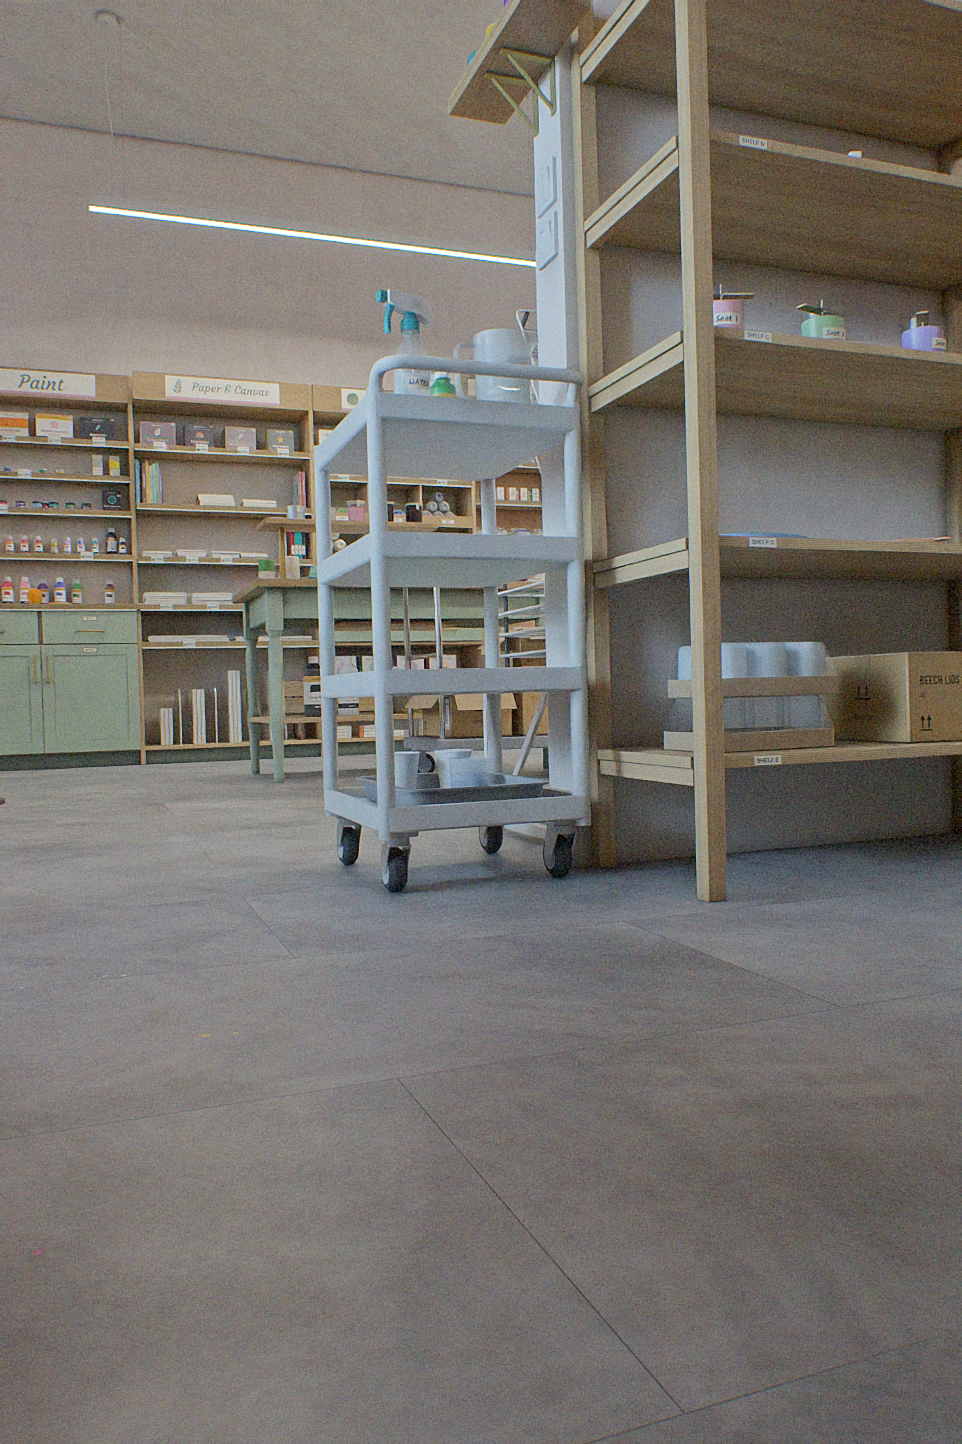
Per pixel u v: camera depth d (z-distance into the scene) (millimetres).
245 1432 473
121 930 1539
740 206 1856
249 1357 527
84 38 5141
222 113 5841
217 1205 689
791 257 2083
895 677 1892
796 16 1807
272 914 1627
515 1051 972
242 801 3487
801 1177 706
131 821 2976
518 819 1794
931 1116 799
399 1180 718
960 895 1627
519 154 6380
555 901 1670
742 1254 612
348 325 6504
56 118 5839
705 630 1619
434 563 1805
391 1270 605
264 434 6322
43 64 5340
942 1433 459
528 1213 667
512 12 1839
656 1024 1040
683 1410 480
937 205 1870
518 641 4142
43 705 5523
